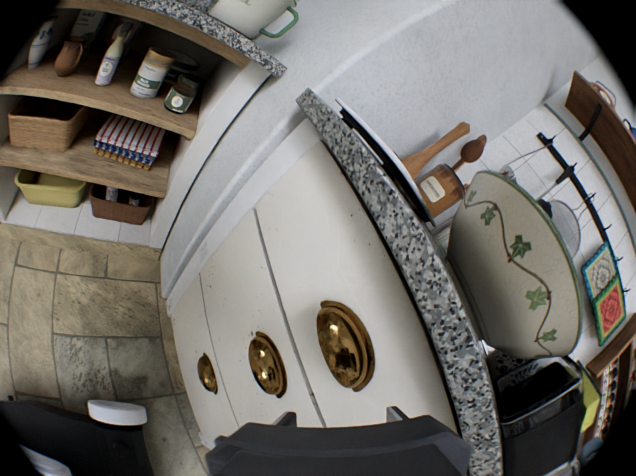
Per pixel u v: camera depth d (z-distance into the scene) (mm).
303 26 336
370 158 170
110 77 216
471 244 143
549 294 74
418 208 261
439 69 245
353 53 220
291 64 321
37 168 180
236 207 376
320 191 237
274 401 244
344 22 242
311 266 232
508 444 68
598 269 177
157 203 670
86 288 461
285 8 246
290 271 252
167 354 608
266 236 290
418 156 389
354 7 231
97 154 369
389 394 153
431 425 56
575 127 210
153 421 408
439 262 126
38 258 302
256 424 75
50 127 167
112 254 601
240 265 326
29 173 220
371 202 165
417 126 380
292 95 295
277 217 280
